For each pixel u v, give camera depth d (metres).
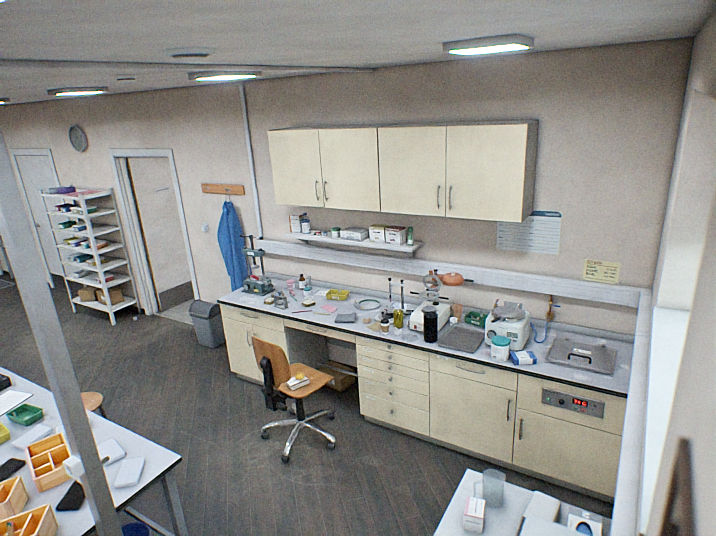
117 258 6.151
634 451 1.721
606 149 2.904
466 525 1.946
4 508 2.111
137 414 4.209
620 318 3.176
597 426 2.838
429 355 3.314
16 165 6.774
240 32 1.307
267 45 1.653
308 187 3.786
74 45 1.343
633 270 3.041
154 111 4.919
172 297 6.402
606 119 2.854
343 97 3.727
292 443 3.567
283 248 4.503
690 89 2.145
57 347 1.803
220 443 3.780
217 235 4.830
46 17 0.937
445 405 3.379
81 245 6.021
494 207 3.054
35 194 6.784
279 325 4.025
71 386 1.869
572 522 1.882
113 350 5.365
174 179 5.076
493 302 3.619
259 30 1.294
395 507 3.090
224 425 3.989
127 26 1.097
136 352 5.287
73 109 5.648
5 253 7.811
